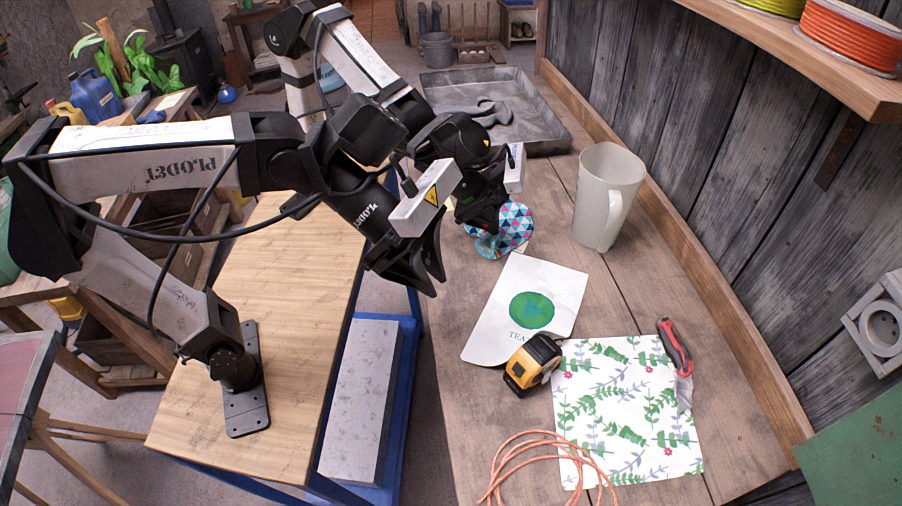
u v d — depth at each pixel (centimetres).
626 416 50.4
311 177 36.0
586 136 98.3
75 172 24.6
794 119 39.7
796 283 43.6
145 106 147.6
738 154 51.6
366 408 112.6
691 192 64.9
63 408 129.7
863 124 29.6
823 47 23.3
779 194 44.8
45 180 22.3
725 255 58.2
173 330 40.9
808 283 41.5
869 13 23.3
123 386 140.0
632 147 82.9
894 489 21.3
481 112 102.4
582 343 58.8
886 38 19.0
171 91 200.1
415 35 370.2
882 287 27.2
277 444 49.3
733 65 48.0
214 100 331.9
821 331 39.5
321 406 53.4
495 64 339.7
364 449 104.1
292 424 51.3
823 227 38.2
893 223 28.2
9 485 46.2
